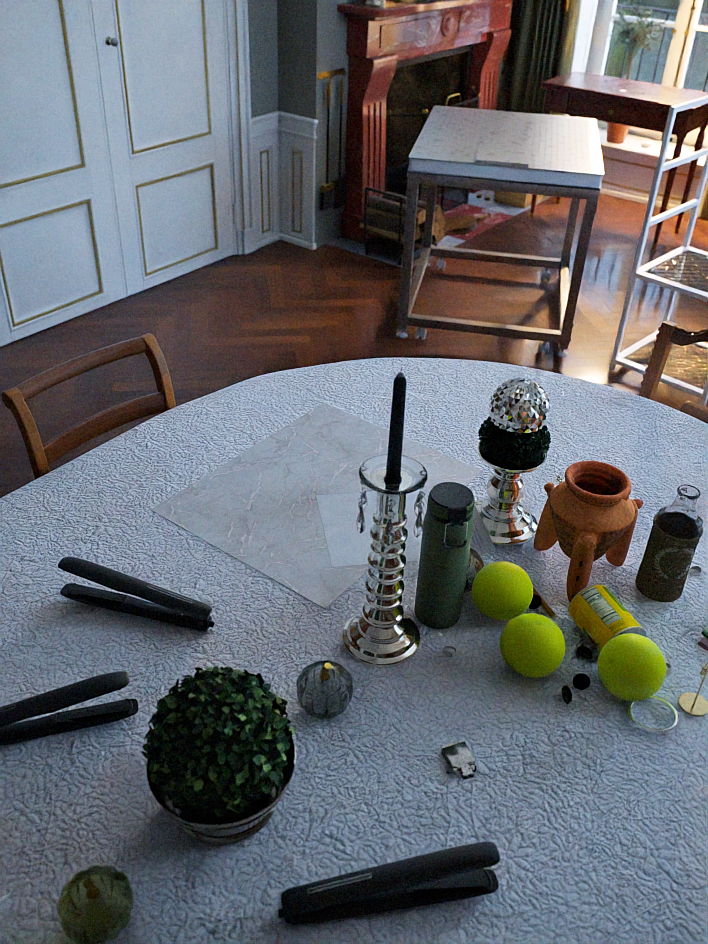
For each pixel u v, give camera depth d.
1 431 3.172
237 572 1.508
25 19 3.252
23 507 1.627
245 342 3.818
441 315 4.119
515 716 1.278
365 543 1.582
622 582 1.526
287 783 1.077
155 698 1.280
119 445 1.805
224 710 1.017
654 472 1.806
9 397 1.678
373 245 4.654
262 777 1.025
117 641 1.368
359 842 1.106
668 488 1.762
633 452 1.865
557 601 1.480
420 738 1.240
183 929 1.010
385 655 1.341
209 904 1.035
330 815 1.136
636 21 5.451
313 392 2.018
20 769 1.174
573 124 3.954
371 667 1.344
